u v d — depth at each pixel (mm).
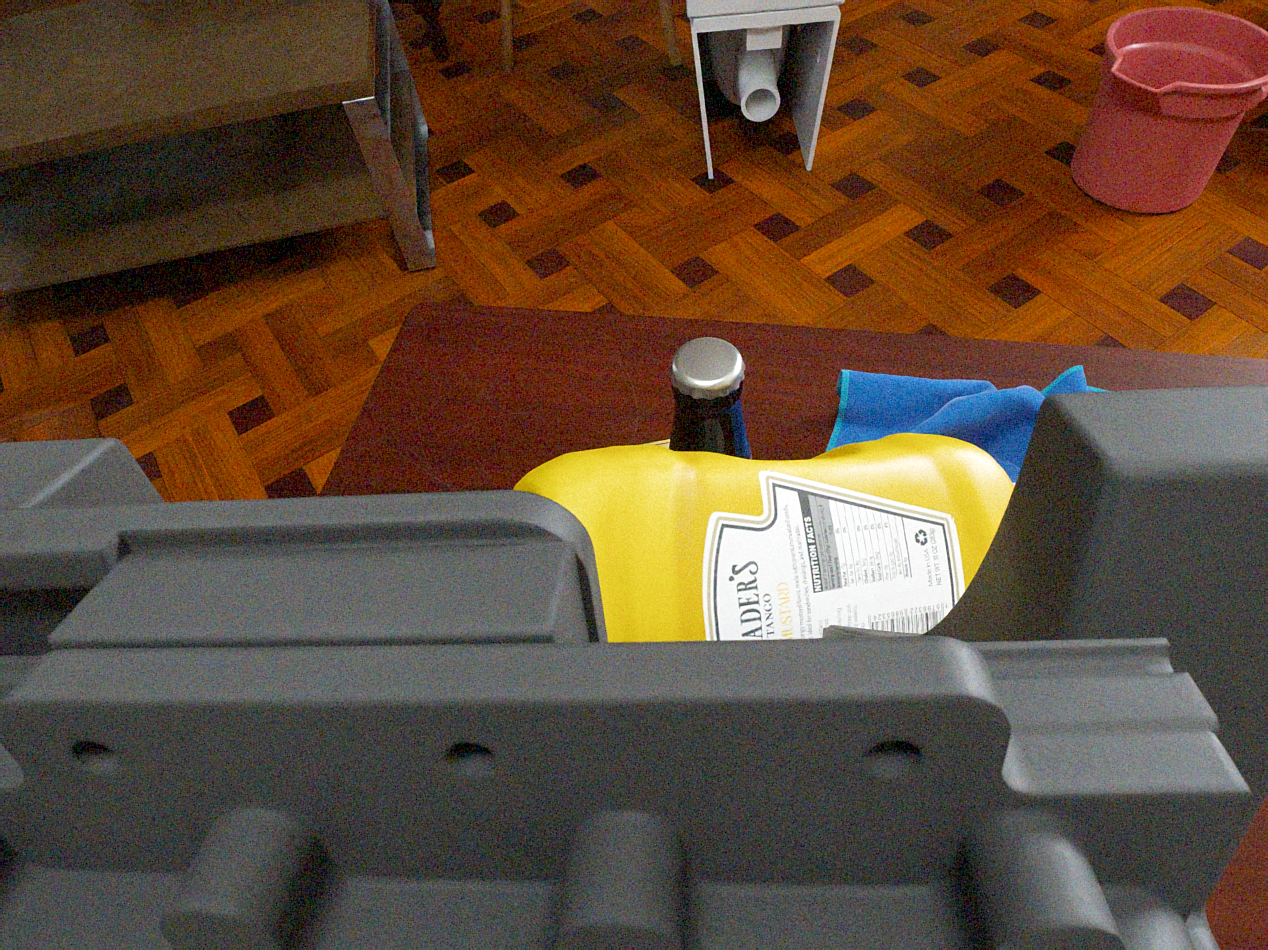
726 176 1900
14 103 1492
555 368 560
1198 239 1648
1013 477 441
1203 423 51
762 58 1768
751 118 1811
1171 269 1603
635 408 533
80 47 1609
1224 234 1651
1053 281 1609
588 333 577
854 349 547
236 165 1808
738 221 1798
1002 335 1535
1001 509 184
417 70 2324
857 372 487
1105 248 1654
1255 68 1573
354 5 1605
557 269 1752
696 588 153
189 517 51
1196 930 72
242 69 1486
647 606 146
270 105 1431
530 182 1950
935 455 184
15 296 1863
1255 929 335
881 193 1817
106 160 1873
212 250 1639
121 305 1808
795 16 1597
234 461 1507
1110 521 51
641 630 145
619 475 151
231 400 1602
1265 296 1541
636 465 153
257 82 1451
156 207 1738
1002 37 2174
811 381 534
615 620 144
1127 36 1653
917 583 174
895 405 489
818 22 1736
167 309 1785
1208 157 1592
